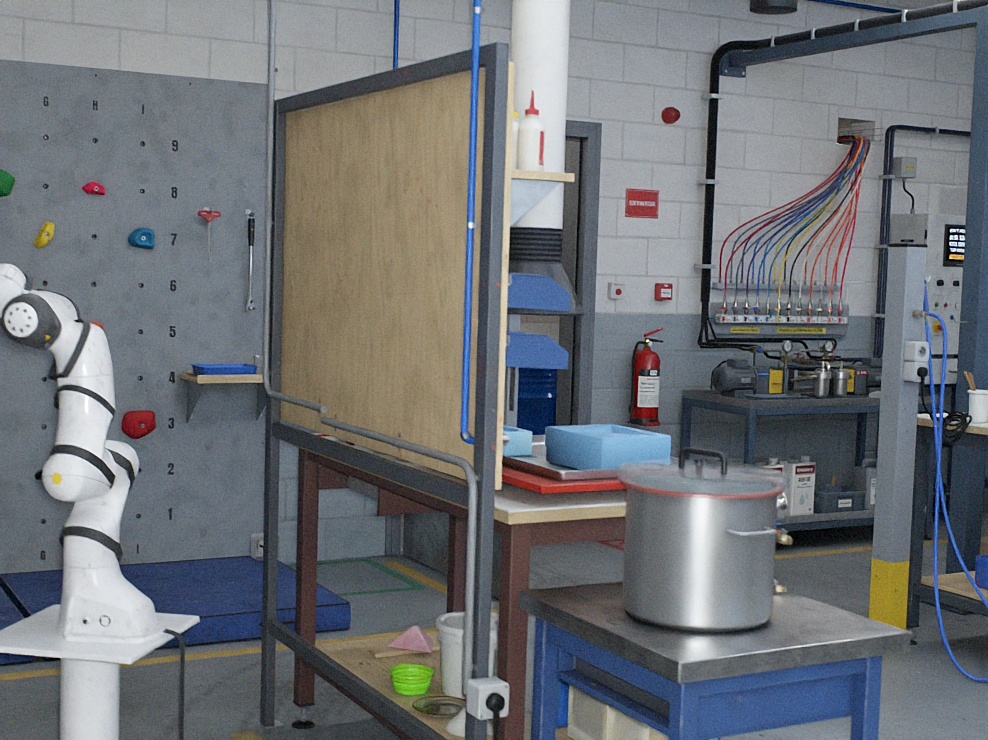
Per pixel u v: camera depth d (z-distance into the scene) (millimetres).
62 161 5776
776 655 2581
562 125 3878
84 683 2837
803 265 7792
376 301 3555
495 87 2928
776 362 7870
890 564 5316
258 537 4298
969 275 6039
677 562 2679
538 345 3086
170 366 6062
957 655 5330
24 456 5802
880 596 5362
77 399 2800
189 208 6044
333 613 5379
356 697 3622
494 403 2988
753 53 7320
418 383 3340
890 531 5313
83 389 2793
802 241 7831
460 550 4480
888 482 5320
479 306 2998
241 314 6193
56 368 2867
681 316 7534
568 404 7319
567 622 2810
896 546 5323
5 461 5768
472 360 3094
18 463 5793
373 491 4076
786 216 7817
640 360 7268
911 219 7975
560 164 3882
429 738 3240
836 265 7974
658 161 7382
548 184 3041
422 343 3319
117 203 5897
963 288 6069
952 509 6135
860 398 7349
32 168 5722
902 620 5370
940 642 5513
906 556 5352
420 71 3250
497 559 5977
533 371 8985
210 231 6096
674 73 7382
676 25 7363
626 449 3257
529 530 3097
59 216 5789
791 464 7352
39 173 5737
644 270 7396
